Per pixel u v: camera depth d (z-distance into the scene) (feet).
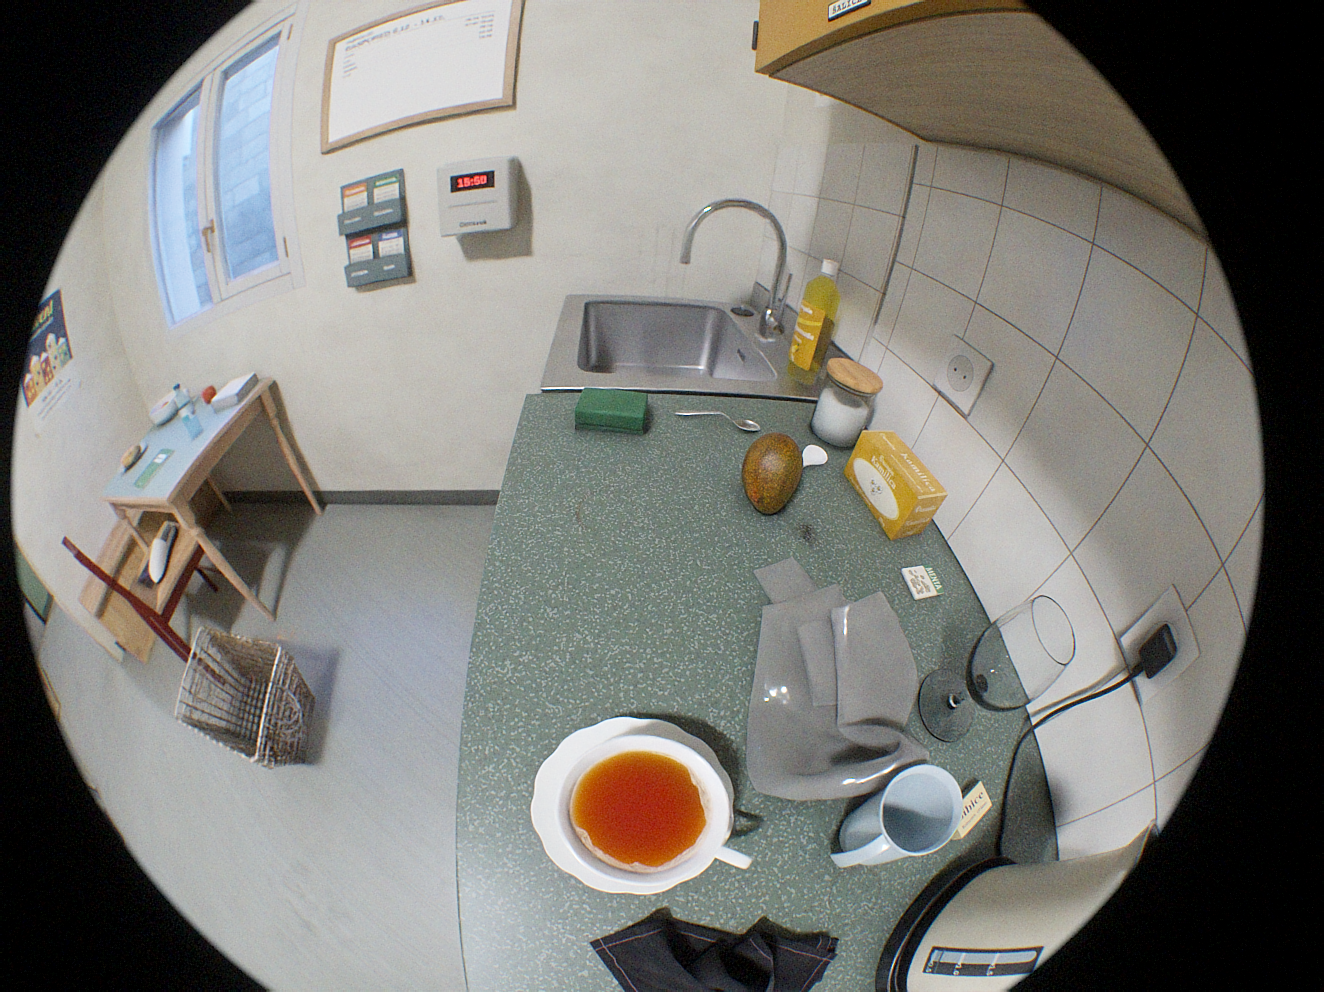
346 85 1.463
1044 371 0.860
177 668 2.423
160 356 2.612
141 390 2.761
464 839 0.635
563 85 2.084
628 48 1.840
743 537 1.436
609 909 0.542
